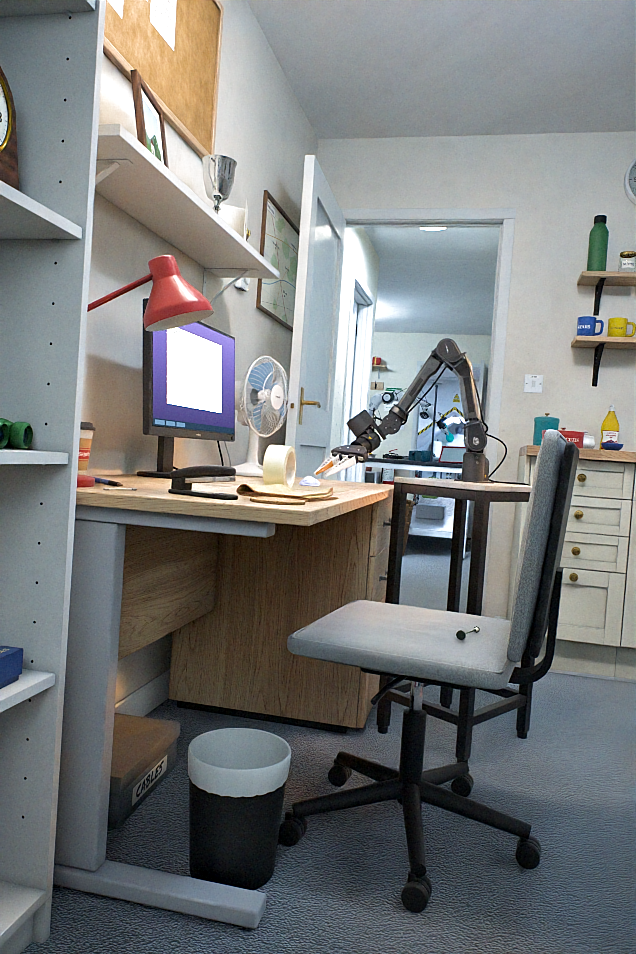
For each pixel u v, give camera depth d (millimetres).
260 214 2879
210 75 2273
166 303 1337
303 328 2875
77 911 1260
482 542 1945
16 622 1177
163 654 2286
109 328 1816
